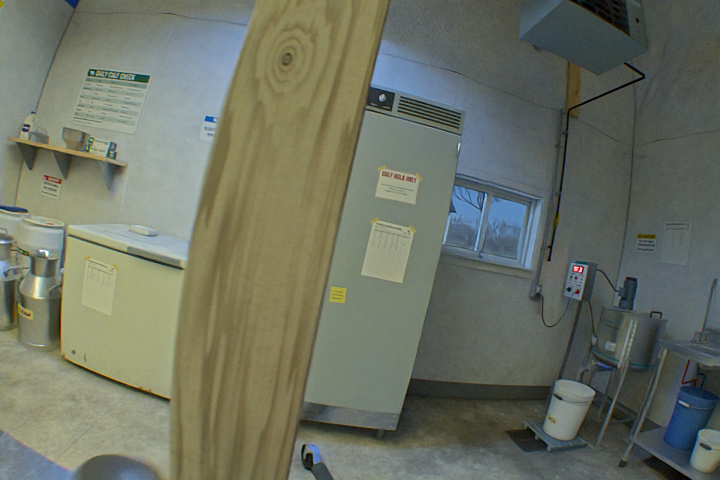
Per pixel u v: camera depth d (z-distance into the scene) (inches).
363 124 67.05
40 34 73.01
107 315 60.82
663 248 89.43
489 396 101.46
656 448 52.04
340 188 12.69
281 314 12.37
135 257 61.98
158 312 62.45
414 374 98.38
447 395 99.60
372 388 66.72
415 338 67.92
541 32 66.57
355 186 66.72
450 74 100.82
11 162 76.89
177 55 90.40
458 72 100.82
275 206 12.40
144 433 50.02
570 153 106.10
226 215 12.16
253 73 12.32
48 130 84.19
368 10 12.90
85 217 86.31
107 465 3.72
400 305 67.59
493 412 92.28
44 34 74.88
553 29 63.92
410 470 59.93
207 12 91.03
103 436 43.93
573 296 97.09
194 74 91.14
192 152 91.09
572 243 105.79
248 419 12.13
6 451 6.73
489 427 82.42
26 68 72.37
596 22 55.86
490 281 101.61
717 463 36.09
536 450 70.40
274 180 12.40
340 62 12.74
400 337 67.53
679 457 45.86
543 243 104.19
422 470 60.35
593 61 69.53
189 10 90.11
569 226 105.65
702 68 73.64
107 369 60.41
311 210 12.56
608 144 108.69
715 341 60.54
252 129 12.31
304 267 12.50
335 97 12.70
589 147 107.35
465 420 85.57
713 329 62.45
